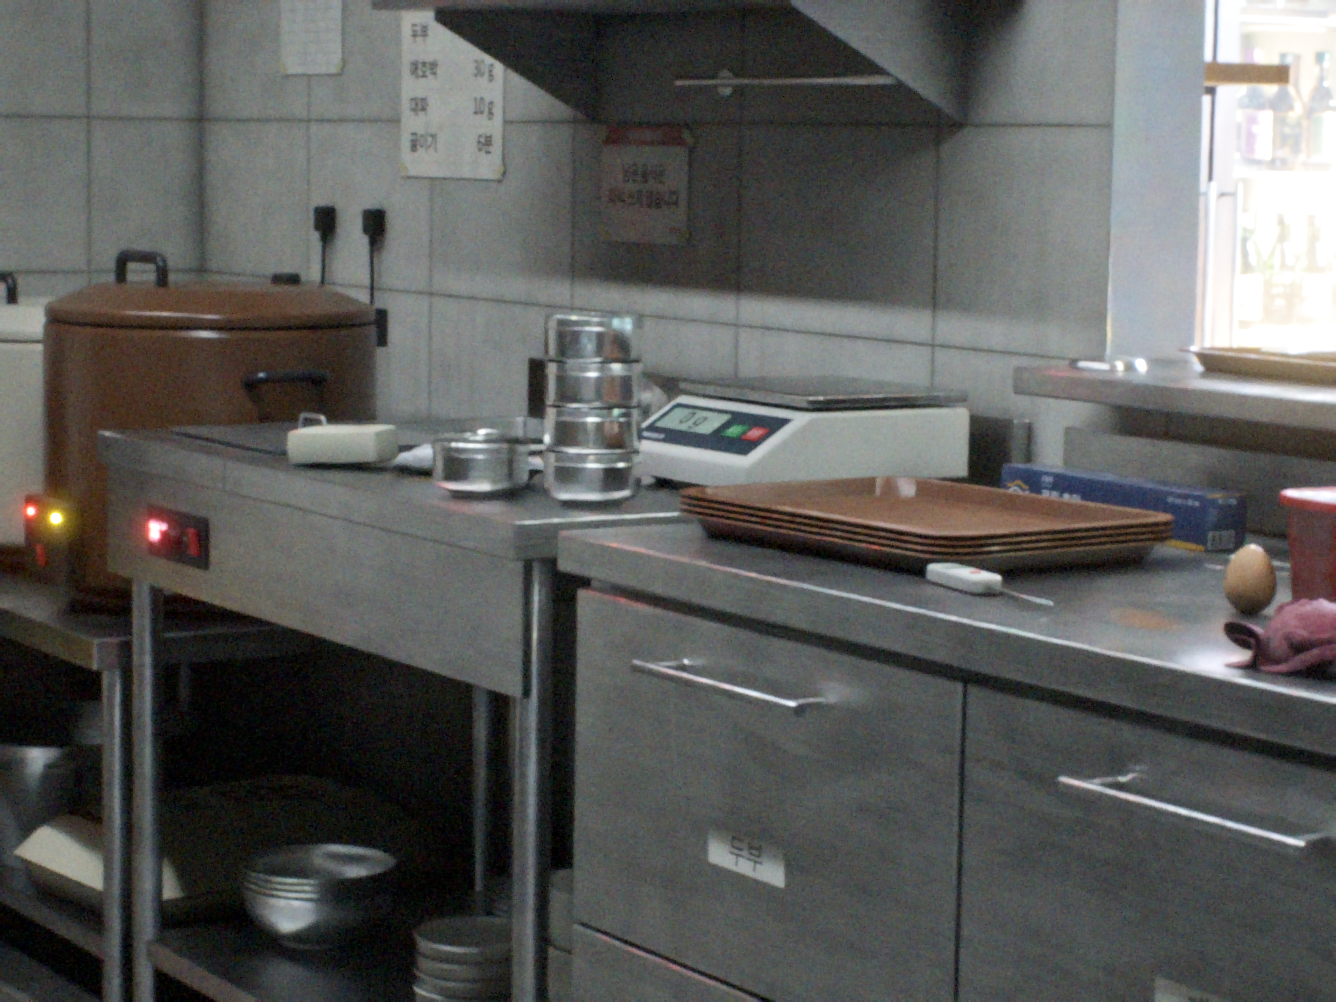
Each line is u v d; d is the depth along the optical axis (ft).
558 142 14.079
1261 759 7.414
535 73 13.628
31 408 15.181
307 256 16.229
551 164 14.139
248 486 11.952
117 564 13.147
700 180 13.133
